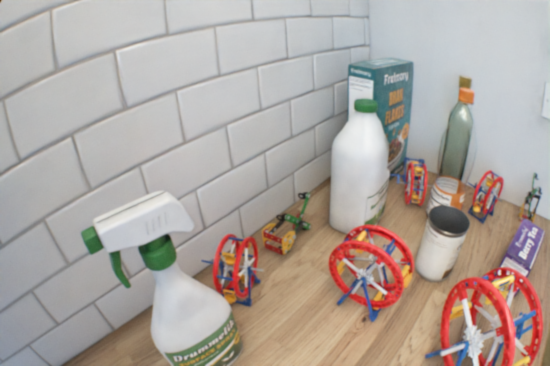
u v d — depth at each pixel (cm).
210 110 42.8
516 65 46.6
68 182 29.5
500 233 52.5
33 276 27.4
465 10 49.3
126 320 41.5
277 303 45.8
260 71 47.5
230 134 47.4
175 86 37.1
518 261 36.2
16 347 24.8
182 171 42.7
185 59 36.7
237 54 42.7
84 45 25.5
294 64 52.9
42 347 28.9
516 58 45.7
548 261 42.2
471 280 26.5
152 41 32.1
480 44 51.1
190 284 28.4
